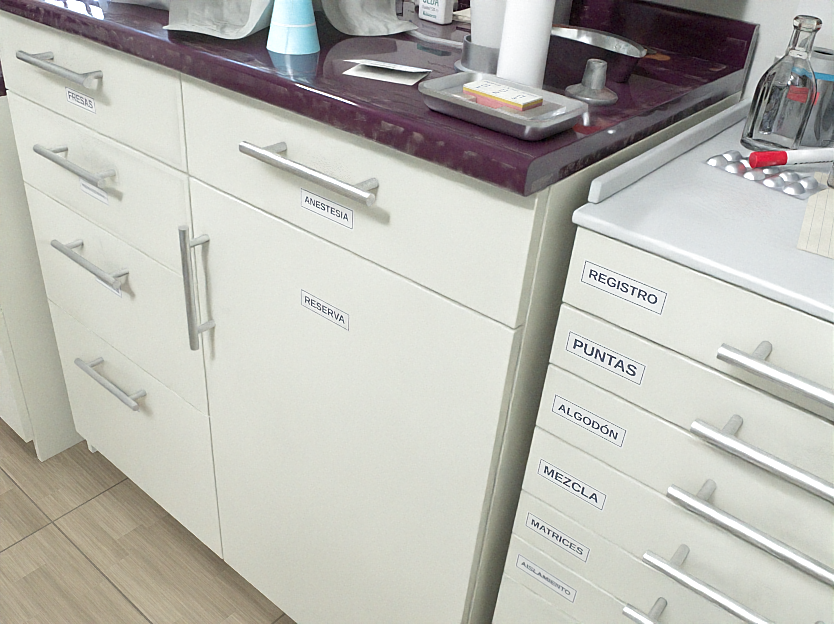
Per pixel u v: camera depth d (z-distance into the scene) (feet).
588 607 2.540
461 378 2.344
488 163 1.873
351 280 2.504
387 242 2.327
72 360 4.404
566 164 1.966
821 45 2.768
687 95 2.489
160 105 2.835
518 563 2.685
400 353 2.484
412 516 2.788
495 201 2.006
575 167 2.017
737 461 1.963
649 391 2.059
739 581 2.100
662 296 1.925
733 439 1.822
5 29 3.423
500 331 2.168
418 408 2.531
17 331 4.353
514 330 2.147
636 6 3.047
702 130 2.499
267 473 3.378
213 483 3.784
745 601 2.112
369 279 2.445
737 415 1.909
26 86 3.493
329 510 3.154
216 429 3.536
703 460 2.030
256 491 3.514
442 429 2.493
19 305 4.299
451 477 2.557
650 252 1.910
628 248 1.937
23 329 4.380
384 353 2.537
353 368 2.677
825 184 2.313
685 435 2.037
